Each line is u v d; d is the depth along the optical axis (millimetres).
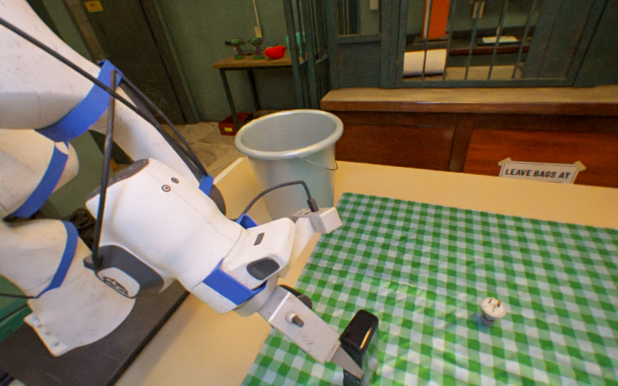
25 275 460
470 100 1104
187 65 3797
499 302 511
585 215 748
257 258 280
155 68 3797
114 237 282
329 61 1349
